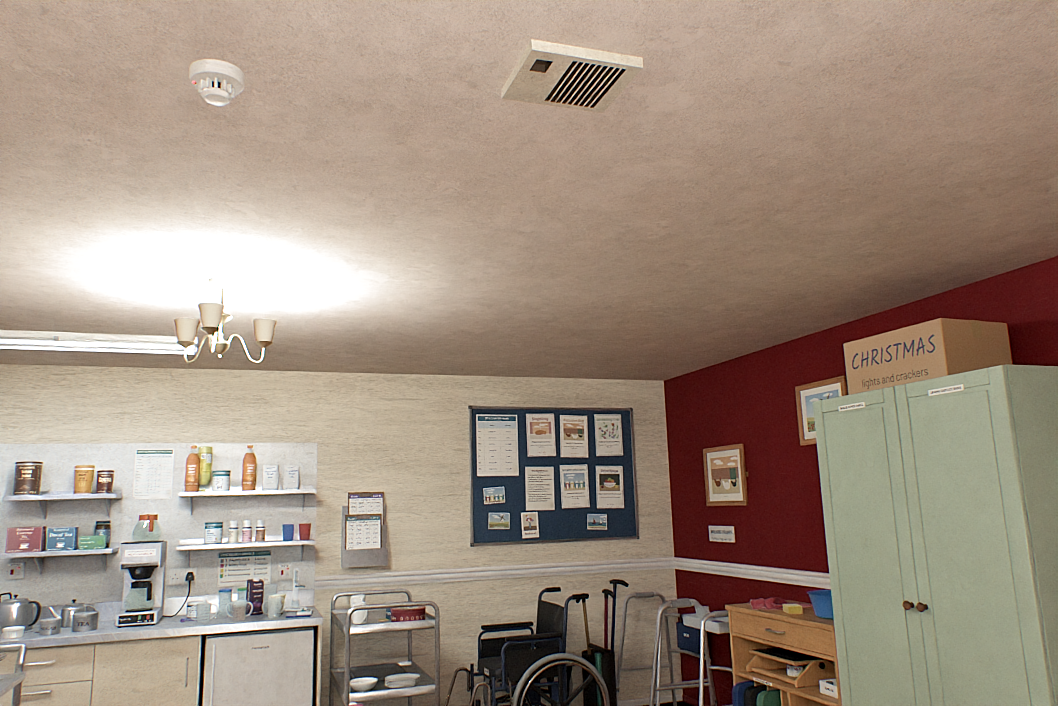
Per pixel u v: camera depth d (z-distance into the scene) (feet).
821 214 8.557
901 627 10.459
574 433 18.894
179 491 15.989
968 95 6.108
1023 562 8.861
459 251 9.430
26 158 6.714
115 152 6.641
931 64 5.651
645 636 18.607
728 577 17.034
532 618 17.829
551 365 17.321
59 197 7.538
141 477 15.808
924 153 7.113
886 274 10.954
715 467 17.580
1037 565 8.806
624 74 5.505
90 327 12.676
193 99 5.828
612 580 17.899
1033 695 8.739
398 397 17.746
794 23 5.109
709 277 10.839
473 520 17.752
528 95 5.747
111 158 6.750
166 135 6.367
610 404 19.379
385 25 5.000
